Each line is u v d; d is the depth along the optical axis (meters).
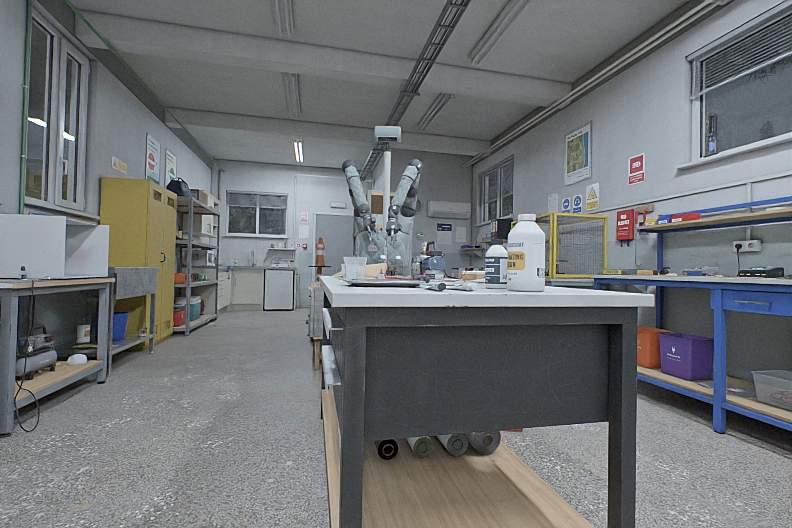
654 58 3.443
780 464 1.828
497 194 6.404
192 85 4.787
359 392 0.797
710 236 2.919
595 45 3.770
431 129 6.112
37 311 3.036
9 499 1.435
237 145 7.129
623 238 3.685
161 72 4.479
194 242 5.004
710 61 2.979
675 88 3.234
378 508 1.145
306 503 1.448
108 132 4.010
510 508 1.158
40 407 2.349
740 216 2.464
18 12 2.769
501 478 1.325
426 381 0.878
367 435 0.846
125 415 2.252
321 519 1.358
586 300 0.899
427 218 7.140
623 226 3.688
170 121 5.458
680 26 3.049
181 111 5.492
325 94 4.958
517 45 3.797
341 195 8.625
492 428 0.914
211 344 4.332
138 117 4.678
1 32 2.625
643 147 3.535
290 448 1.885
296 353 3.969
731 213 2.776
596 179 4.114
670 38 3.278
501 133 6.223
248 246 8.168
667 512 1.440
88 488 1.515
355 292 0.780
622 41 3.696
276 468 1.696
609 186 3.931
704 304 2.951
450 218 7.243
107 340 2.996
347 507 0.788
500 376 0.920
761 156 2.598
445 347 0.890
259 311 7.617
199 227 6.293
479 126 5.942
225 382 2.931
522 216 0.962
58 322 3.292
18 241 2.311
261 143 6.984
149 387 2.774
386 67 4.026
